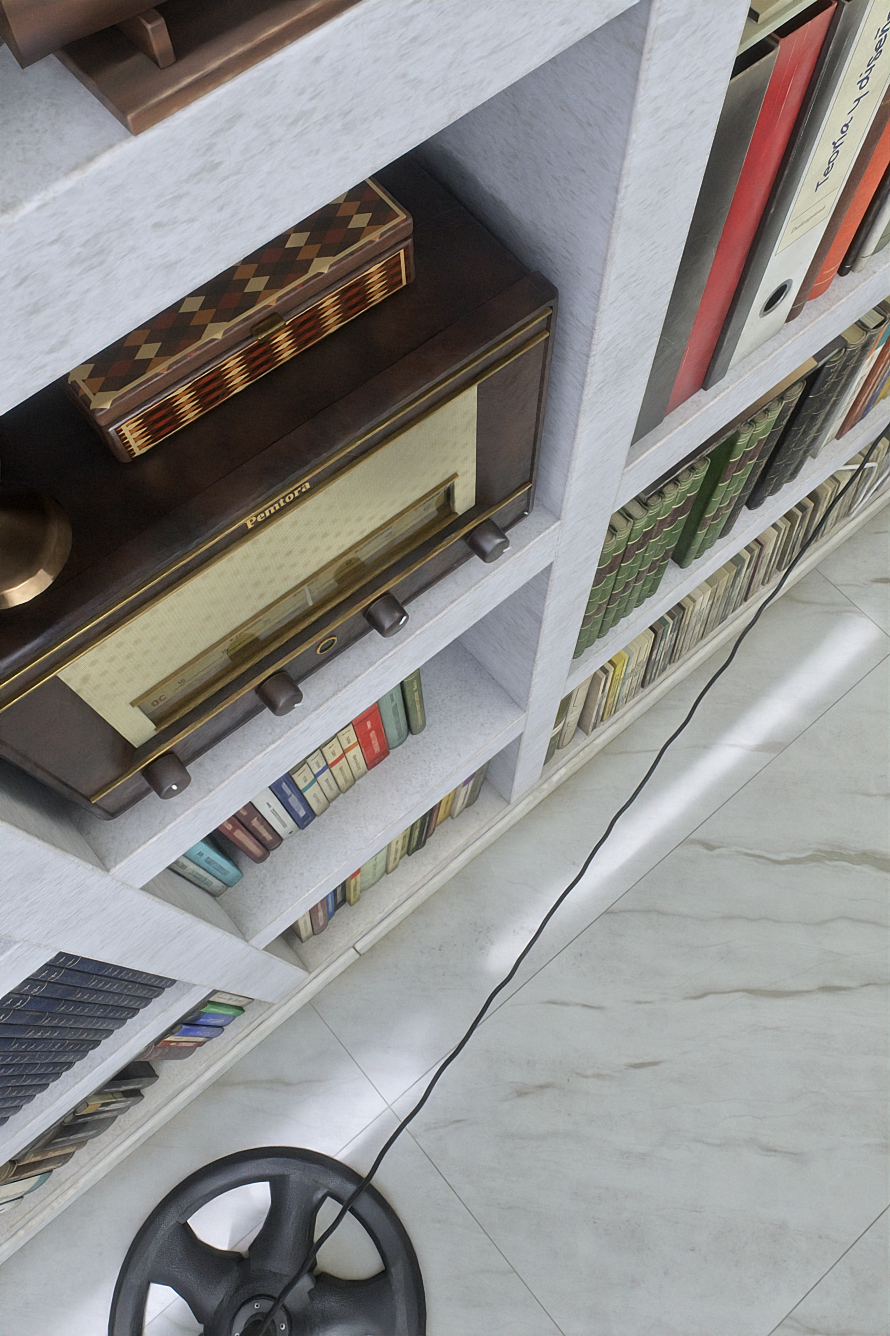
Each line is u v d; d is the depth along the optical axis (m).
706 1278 1.519
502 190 0.545
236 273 0.478
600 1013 1.650
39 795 0.654
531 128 0.492
